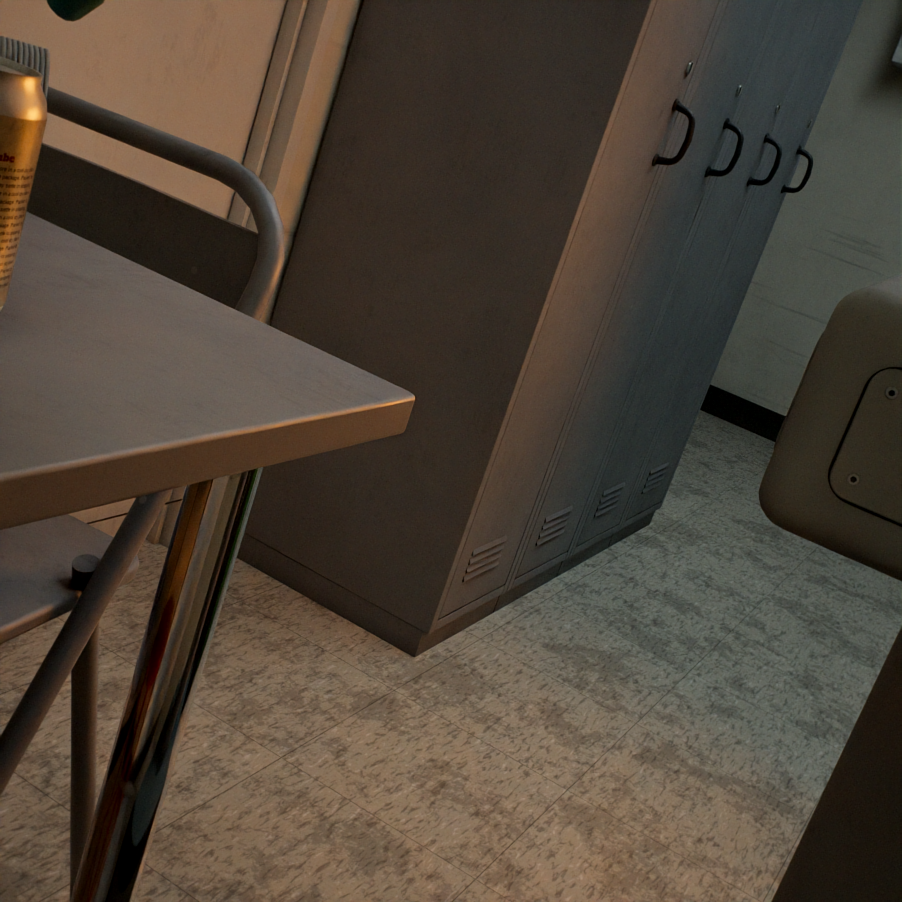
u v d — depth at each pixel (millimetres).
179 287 812
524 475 2164
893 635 2973
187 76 1816
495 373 1968
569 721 2063
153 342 684
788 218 4410
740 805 1984
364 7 1991
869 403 379
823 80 2792
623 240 2102
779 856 1878
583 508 2560
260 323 793
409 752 1821
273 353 739
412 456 2052
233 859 1481
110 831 790
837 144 4307
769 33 2318
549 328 1977
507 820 1738
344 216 2054
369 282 2048
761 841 1902
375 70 1996
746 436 4460
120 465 530
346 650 2047
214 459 590
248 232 1059
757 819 1960
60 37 1587
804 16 2465
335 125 2040
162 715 766
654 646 2462
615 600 2621
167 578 745
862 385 380
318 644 2035
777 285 4454
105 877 799
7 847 1380
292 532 2176
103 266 801
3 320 638
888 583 3351
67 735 1601
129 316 716
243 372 686
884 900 550
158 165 1841
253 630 2010
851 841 571
